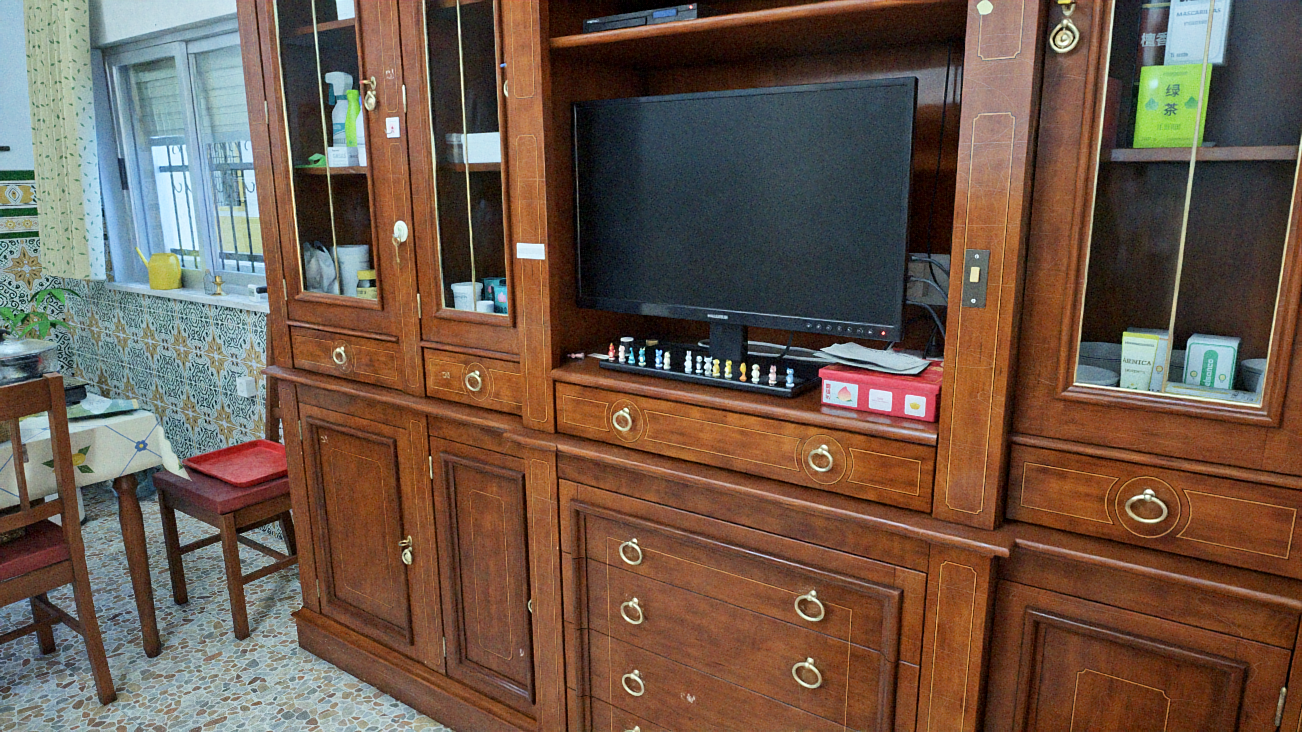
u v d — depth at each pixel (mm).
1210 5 993
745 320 1566
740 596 1515
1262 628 1081
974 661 1269
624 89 1855
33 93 3556
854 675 1407
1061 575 1218
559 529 1749
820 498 1358
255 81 2148
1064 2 1050
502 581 1967
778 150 1465
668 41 1493
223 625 2681
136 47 3424
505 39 1638
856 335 1444
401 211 1910
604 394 1605
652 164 1623
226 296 3262
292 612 2759
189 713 2236
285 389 2343
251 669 2438
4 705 2270
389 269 1981
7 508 2567
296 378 2247
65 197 3489
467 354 1880
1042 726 1283
